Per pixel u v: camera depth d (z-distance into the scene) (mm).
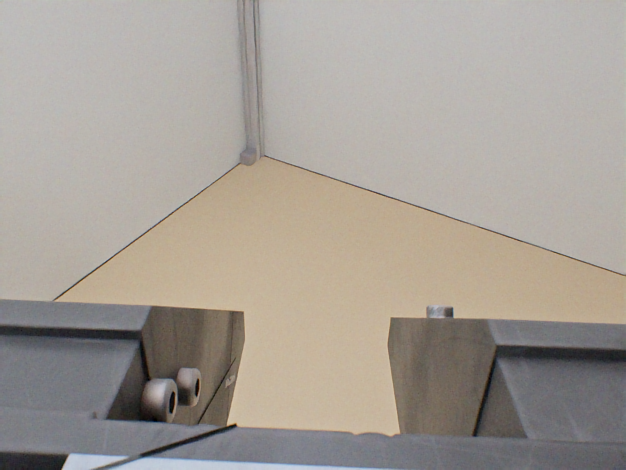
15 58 451
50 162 517
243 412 475
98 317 67
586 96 540
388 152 704
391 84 648
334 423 468
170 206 701
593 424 56
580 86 538
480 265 634
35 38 461
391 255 646
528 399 59
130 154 606
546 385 61
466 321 77
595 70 523
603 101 534
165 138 648
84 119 535
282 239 668
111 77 546
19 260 524
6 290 523
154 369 71
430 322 101
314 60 687
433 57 602
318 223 694
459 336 81
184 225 687
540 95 563
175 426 51
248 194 745
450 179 677
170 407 69
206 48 657
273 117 777
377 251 652
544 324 67
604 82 525
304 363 518
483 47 567
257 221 696
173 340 80
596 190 587
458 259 642
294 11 664
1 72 445
